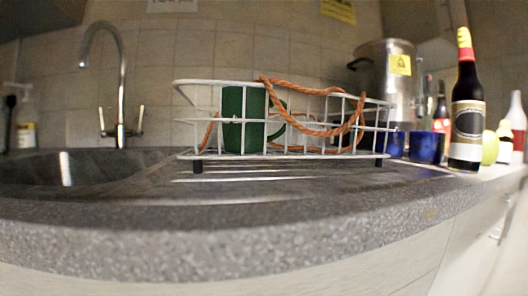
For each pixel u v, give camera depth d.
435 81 0.861
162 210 0.112
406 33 0.678
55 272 0.070
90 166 0.430
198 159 0.222
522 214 0.422
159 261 0.087
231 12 0.624
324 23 0.722
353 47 0.766
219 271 0.096
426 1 0.532
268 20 0.664
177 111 0.628
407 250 0.203
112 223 0.086
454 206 0.158
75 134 0.533
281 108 0.206
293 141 0.753
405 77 0.480
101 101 0.547
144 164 0.474
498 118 0.539
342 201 0.140
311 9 0.699
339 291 0.179
